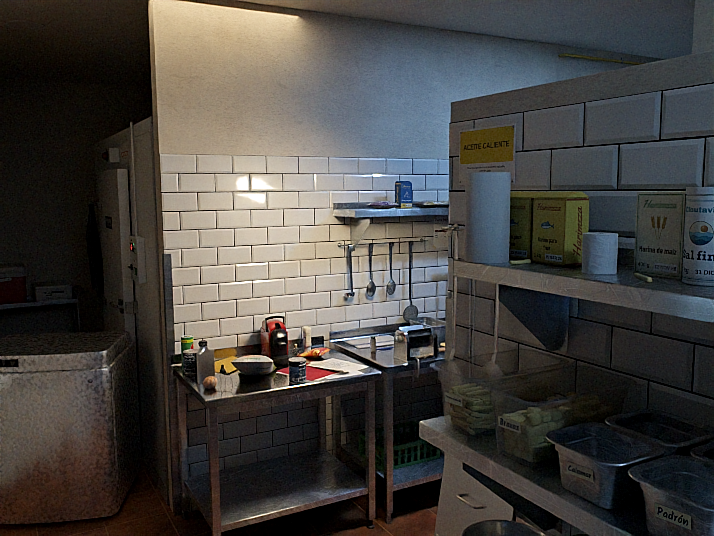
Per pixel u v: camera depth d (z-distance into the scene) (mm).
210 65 3565
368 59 4026
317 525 3595
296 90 3819
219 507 3116
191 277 3622
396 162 4187
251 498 3415
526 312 1577
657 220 1258
